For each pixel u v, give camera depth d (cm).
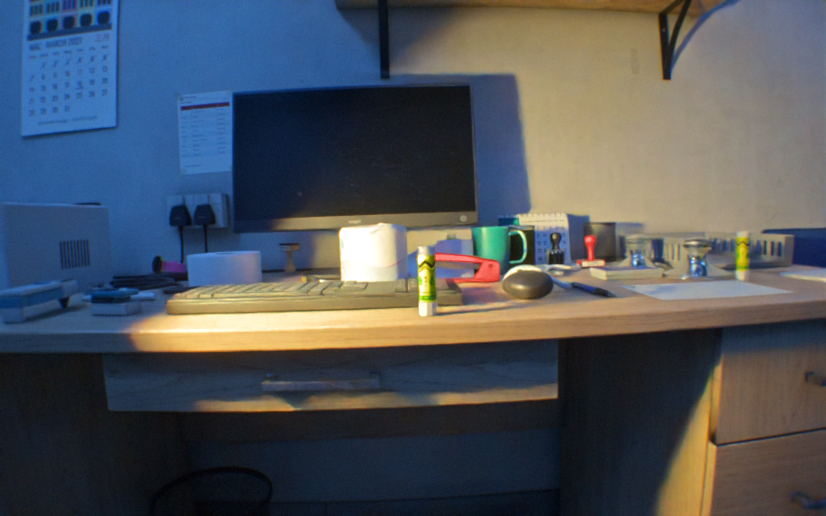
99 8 118.8
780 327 60.7
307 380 57.6
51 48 118.9
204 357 59.4
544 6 123.3
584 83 126.6
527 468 133.2
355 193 107.1
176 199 119.5
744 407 61.2
